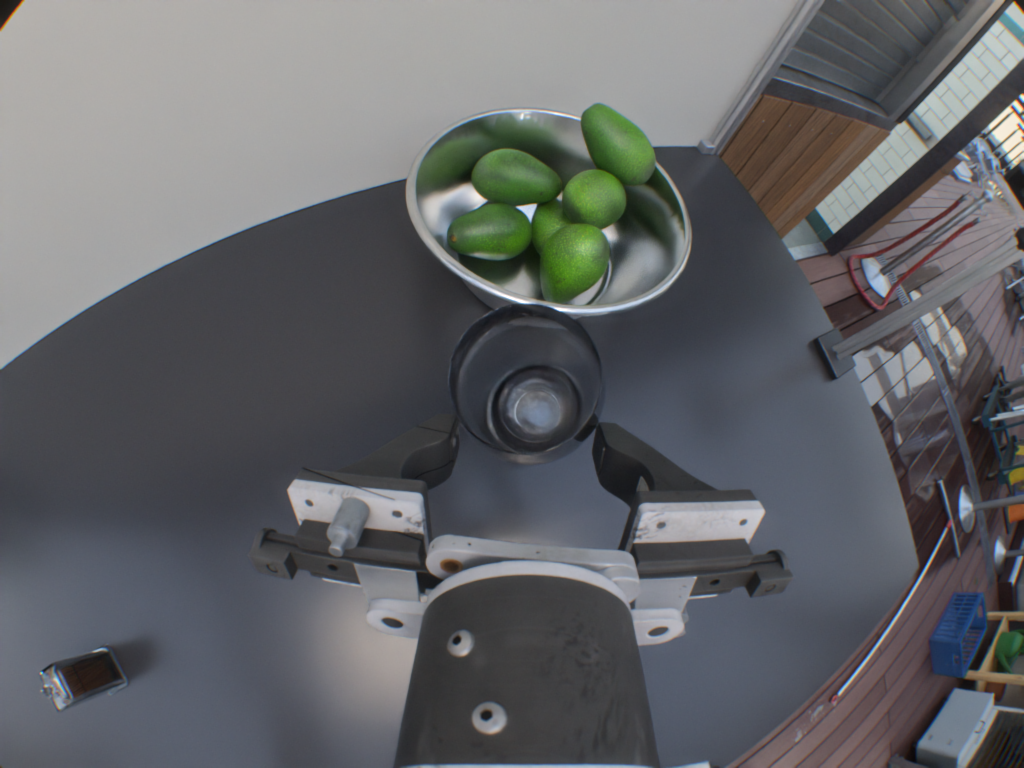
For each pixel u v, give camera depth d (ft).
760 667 1.016
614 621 0.257
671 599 0.335
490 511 1.058
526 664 0.208
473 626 0.240
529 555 0.309
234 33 0.558
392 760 0.798
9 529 0.682
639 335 1.291
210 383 1.024
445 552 0.304
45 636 0.617
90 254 0.829
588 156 1.227
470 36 0.867
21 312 0.749
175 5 0.396
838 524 1.212
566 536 1.068
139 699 0.673
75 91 0.391
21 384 0.845
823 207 5.426
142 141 0.658
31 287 0.720
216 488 0.944
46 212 0.584
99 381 0.942
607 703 0.192
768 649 1.038
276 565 0.343
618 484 0.535
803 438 1.289
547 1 0.808
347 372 1.107
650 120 1.451
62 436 0.854
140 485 0.891
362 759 0.783
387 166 1.250
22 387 0.844
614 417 1.192
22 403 0.829
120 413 0.934
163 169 0.782
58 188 0.563
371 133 1.084
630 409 1.207
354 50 0.777
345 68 0.820
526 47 0.961
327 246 1.217
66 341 0.943
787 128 1.943
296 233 1.215
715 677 0.992
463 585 0.278
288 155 1.008
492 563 0.286
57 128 0.427
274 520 0.953
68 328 0.957
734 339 1.358
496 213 1.115
